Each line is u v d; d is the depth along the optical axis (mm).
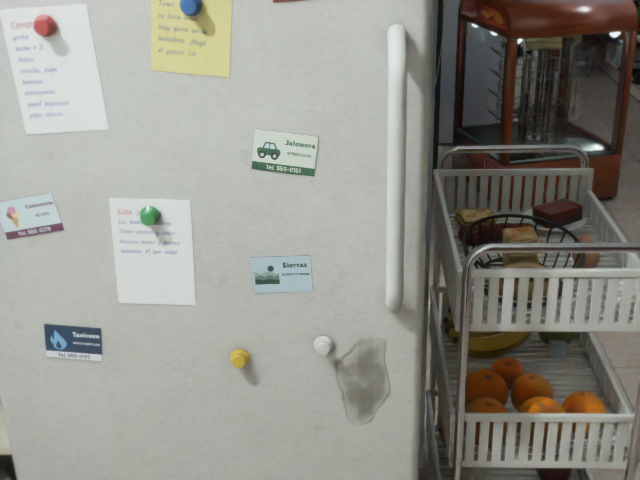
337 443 1171
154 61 967
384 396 1137
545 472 1558
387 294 1019
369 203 1027
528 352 1556
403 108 924
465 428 1293
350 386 1132
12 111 998
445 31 4232
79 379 1146
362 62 958
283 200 1030
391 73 911
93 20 952
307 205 1031
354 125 988
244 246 1056
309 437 1169
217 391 1145
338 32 946
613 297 1157
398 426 1155
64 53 968
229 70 968
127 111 993
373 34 945
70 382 1149
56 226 1055
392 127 932
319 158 1006
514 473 1606
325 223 1039
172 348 1120
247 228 1046
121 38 959
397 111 923
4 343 1128
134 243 1060
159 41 958
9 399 1164
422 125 986
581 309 1166
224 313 1096
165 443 1183
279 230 1046
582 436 1250
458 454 1257
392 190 961
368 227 1039
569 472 1560
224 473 1200
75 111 995
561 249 1118
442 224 1371
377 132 990
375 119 984
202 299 1089
